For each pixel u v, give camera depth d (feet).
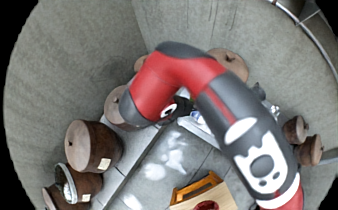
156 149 3.513
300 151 1.047
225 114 0.329
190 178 3.073
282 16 0.530
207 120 0.384
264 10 0.689
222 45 1.842
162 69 0.459
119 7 1.617
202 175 3.083
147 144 2.781
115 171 2.481
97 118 3.176
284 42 0.839
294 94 1.297
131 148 2.750
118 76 3.203
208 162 3.241
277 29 0.777
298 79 1.022
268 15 0.710
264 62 1.459
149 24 2.367
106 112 1.936
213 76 0.344
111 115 1.883
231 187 2.781
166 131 3.734
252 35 1.220
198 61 0.373
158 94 0.546
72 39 1.172
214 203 1.673
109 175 2.421
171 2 1.466
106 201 2.023
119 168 2.522
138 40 3.004
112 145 1.938
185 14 1.628
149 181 3.079
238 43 1.557
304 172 1.276
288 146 0.226
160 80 0.498
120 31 2.213
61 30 0.773
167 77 0.482
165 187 2.982
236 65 1.213
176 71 0.427
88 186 1.485
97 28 1.574
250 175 0.265
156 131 2.907
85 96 2.342
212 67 0.357
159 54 0.460
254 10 0.811
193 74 0.376
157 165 3.300
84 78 2.056
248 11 0.897
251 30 1.155
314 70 0.572
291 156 0.204
